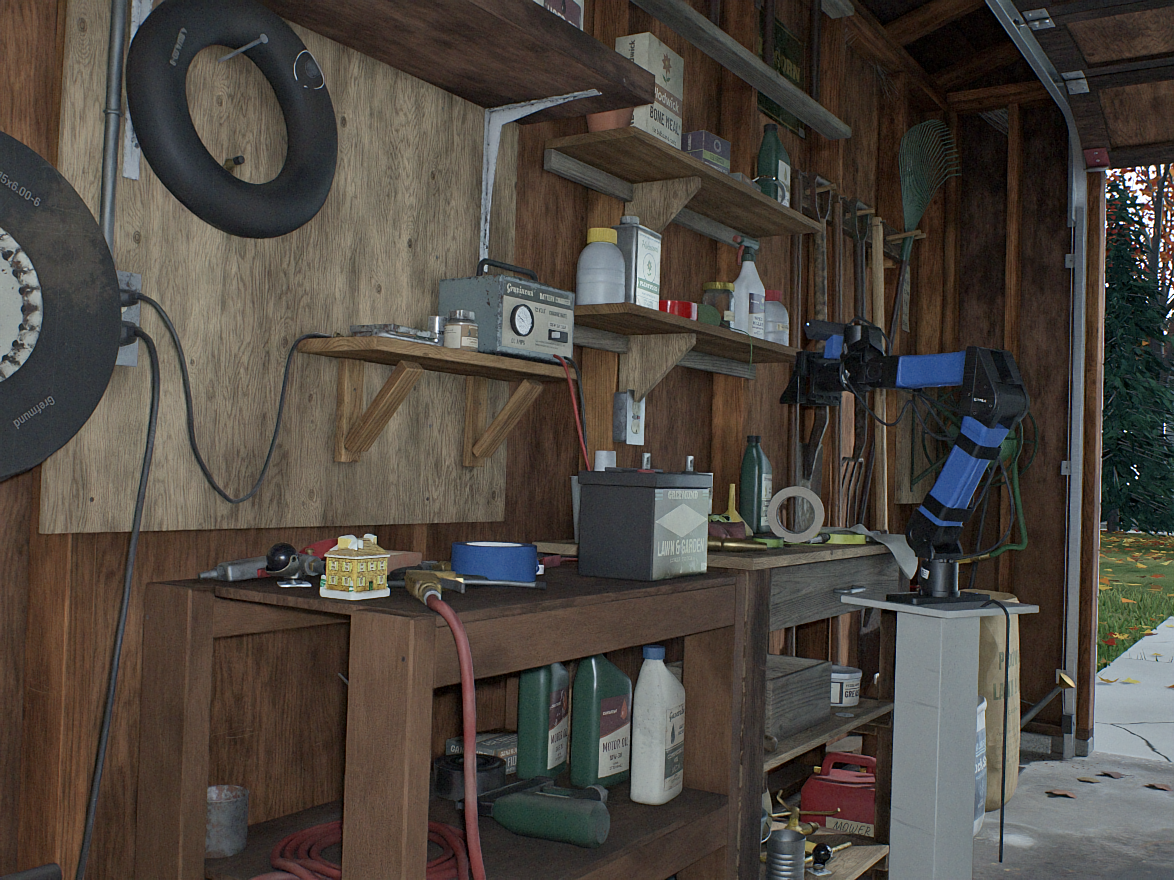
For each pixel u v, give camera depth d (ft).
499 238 6.660
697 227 8.656
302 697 5.867
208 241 4.941
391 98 5.884
